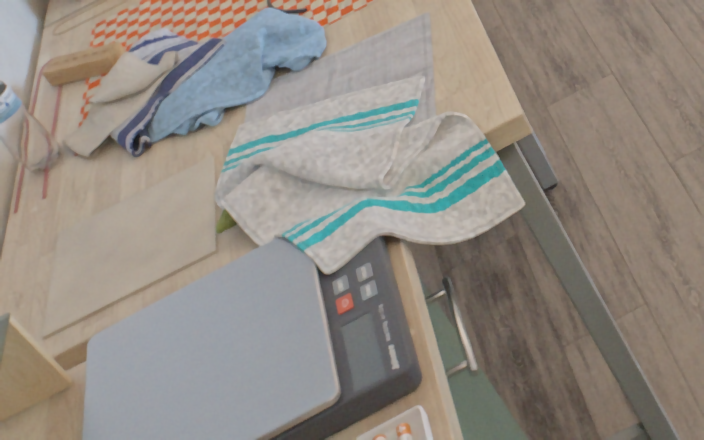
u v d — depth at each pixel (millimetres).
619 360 1861
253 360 1315
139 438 1287
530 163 2774
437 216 1536
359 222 1446
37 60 2333
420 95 1685
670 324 2377
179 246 1616
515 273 2656
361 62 1817
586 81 3111
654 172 2742
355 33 1896
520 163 1640
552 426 2292
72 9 2405
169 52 1941
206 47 1949
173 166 1790
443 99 1659
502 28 3464
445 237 1506
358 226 1441
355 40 1879
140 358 1391
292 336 1322
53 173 1911
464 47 1743
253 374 1298
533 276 2628
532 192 1668
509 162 1635
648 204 2667
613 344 1842
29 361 1445
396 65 1773
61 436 1411
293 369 1280
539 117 3067
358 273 1379
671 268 2493
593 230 2669
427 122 1587
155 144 1861
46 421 1443
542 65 3243
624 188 2738
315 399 1233
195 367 1343
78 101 2076
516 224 2781
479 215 1546
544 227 1702
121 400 1346
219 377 1315
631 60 3109
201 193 1697
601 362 2368
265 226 1568
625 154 2828
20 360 1441
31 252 1752
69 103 2083
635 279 2507
